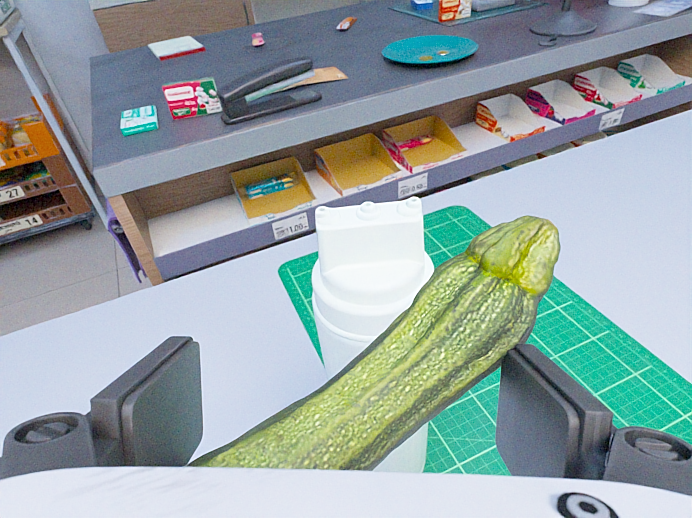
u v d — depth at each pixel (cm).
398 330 12.0
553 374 9.6
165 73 82.3
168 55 89.4
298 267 58.7
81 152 222.1
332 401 11.1
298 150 79.5
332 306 21.7
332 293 22.1
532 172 71.9
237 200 77.1
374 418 10.9
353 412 10.8
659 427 38.0
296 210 72.0
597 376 42.3
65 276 186.1
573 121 87.7
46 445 7.1
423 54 75.2
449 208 65.9
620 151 74.5
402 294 21.3
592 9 89.0
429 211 66.2
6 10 162.9
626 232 58.3
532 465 9.8
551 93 95.9
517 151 83.4
